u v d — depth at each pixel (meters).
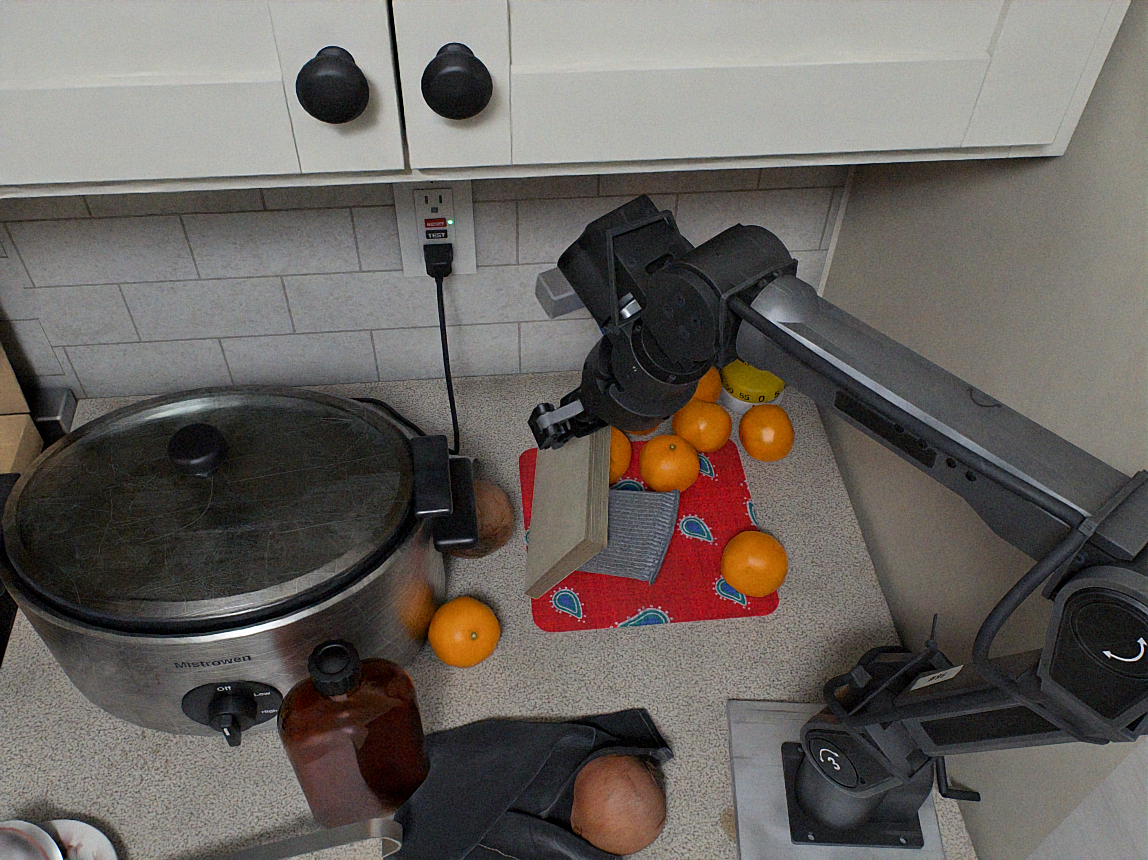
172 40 0.499
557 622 0.920
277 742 0.841
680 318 0.593
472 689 0.877
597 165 0.592
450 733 0.832
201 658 0.732
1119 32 0.579
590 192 0.961
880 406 0.496
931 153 0.611
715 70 0.533
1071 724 0.532
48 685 0.869
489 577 0.952
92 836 0.769
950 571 0.835
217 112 0.521
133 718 0.816
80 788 0.812
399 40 0.503
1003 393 0.732
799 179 0.975
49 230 0.929
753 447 1.020
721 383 1.077
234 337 1.046
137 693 0.776
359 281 1.010
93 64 0.503
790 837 0.789
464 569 0.957
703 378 1.054
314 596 0.740
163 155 0.536
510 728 0.831
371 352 1.081
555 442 0.844
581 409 0.760
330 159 0.548
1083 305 0.629
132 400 1.087
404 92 0.523
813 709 0.860
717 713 0.868
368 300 1.029
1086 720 0.519
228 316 1.025
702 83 0.538
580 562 0.889
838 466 1.084
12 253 0.943
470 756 0.816
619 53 0.529
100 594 0.719
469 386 1.114
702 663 0.899
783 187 0.980
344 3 0.486
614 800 0.743
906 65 0.543
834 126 0.566
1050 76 0.557
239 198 0.925
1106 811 0.639
